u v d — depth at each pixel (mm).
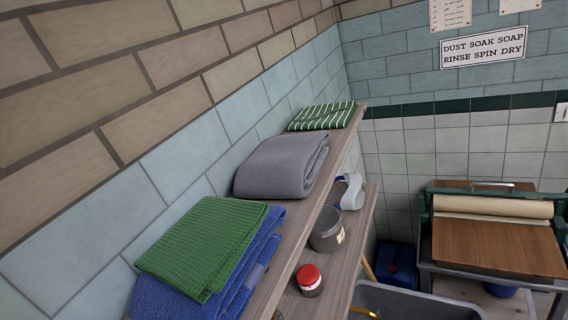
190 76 511
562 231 1024
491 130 1237
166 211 461
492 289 1436
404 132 1423
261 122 714
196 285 316
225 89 595
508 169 1300
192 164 512
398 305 1274
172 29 477
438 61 1176
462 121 1270
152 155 440
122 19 400
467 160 1362
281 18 815
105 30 379
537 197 1025
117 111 393
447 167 1428
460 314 1124
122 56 400
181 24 494
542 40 990
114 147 388
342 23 1257
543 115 1118
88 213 357
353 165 1456
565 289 925
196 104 523
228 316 321
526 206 1043
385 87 1337
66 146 337
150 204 435
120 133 396
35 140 310
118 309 387
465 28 1072
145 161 429
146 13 434
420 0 1084
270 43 759
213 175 559
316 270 663
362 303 1377
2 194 283
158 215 447
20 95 298
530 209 1037
